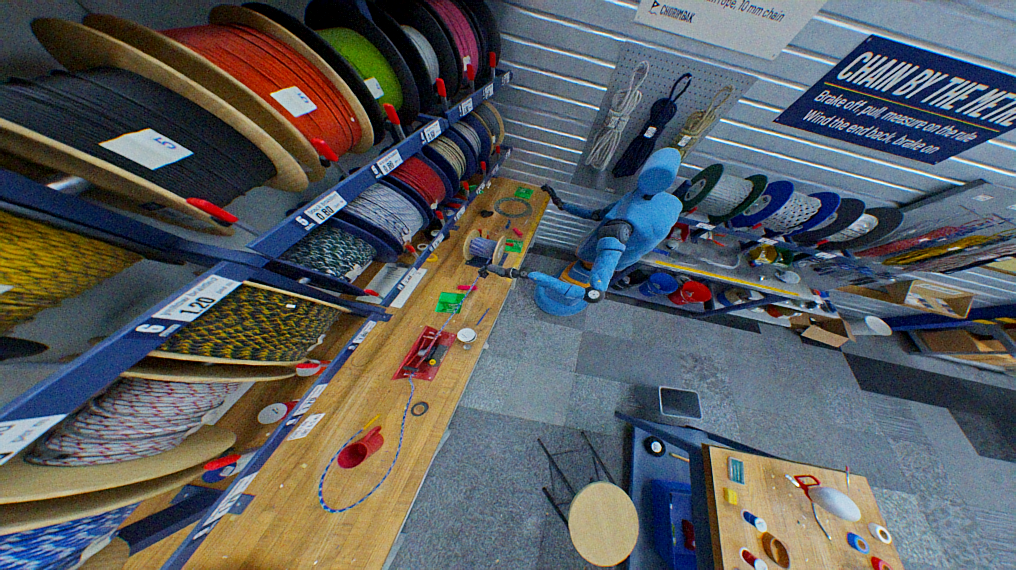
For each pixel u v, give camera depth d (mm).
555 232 2130
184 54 291
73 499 329
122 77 276
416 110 634
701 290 2067
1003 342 1997
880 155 1044
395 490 667
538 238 2288
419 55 566
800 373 2091
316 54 390
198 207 289
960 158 999
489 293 1073
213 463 408
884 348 2429
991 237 1125
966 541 1567
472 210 1362
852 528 811
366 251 683
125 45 257
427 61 663
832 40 760
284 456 668
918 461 1819
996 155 962
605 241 778
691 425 1693
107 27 278
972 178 1059
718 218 1293
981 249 1347
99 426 362
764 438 1726
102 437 359
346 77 453
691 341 2091
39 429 232
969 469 1850
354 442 646
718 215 1272
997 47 711
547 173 1505
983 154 968
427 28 621
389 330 909
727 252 1535
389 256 758
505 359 1738
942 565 1471
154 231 331
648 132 1027
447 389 829
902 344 2504
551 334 1909
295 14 522
